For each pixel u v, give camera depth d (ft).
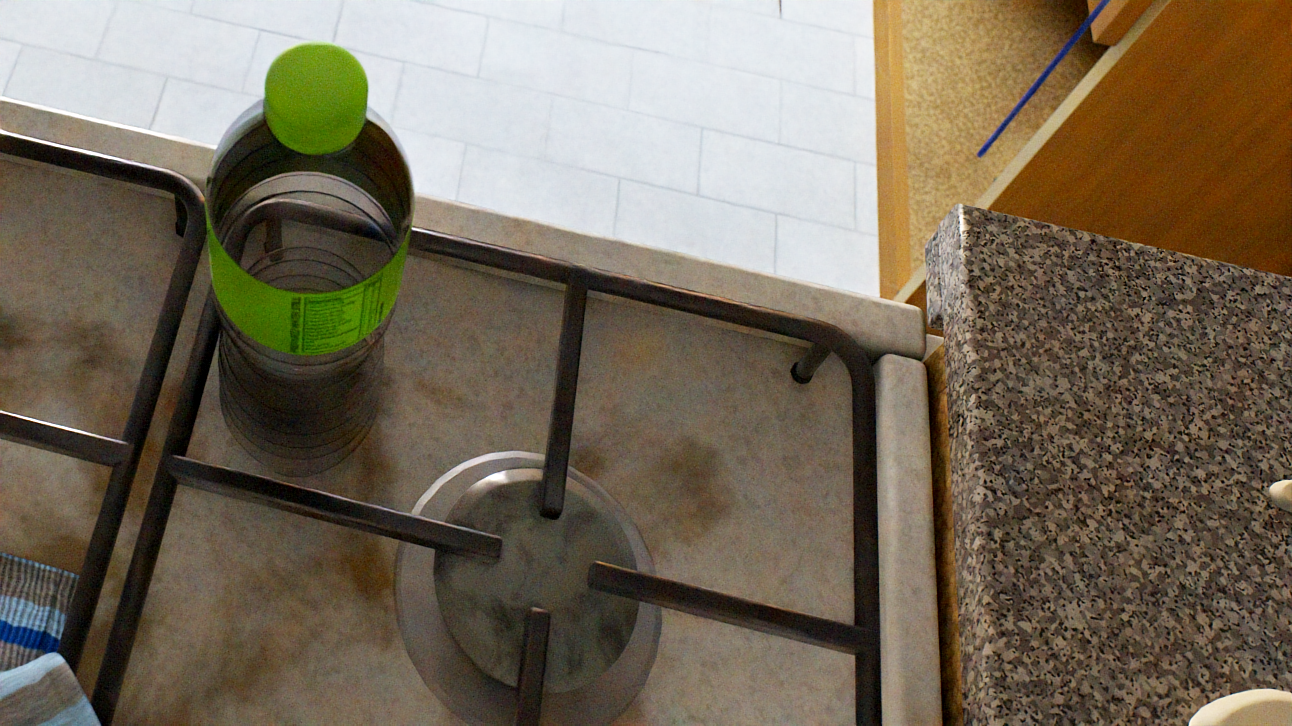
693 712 1.485
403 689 1.484
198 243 1.633
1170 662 1.411
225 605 1.525
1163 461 1.533
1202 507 1.505
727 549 1.586
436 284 1.760
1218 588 1.456
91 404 1.648
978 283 1.649
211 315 1.577
